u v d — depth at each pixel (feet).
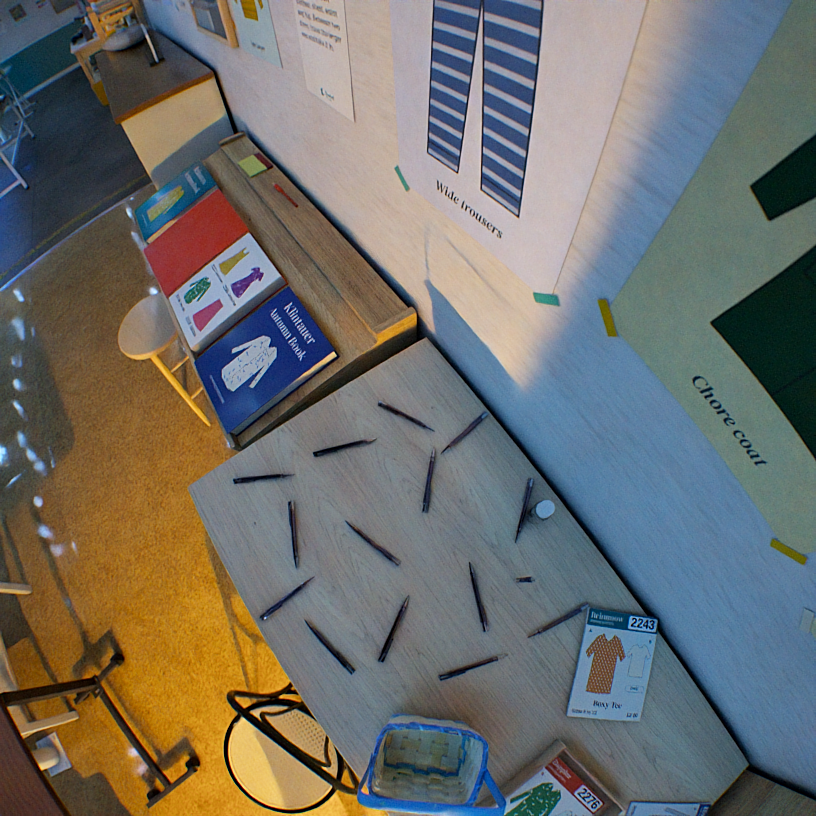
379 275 3.318
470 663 2.252
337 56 1.728
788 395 0.901
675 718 2.049
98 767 4.202
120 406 6.467
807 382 0.825
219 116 4.184
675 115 0.745
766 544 1.223
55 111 12.833
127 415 6.400
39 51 13.392
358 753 2.045
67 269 7.917
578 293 1.502
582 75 0.870
